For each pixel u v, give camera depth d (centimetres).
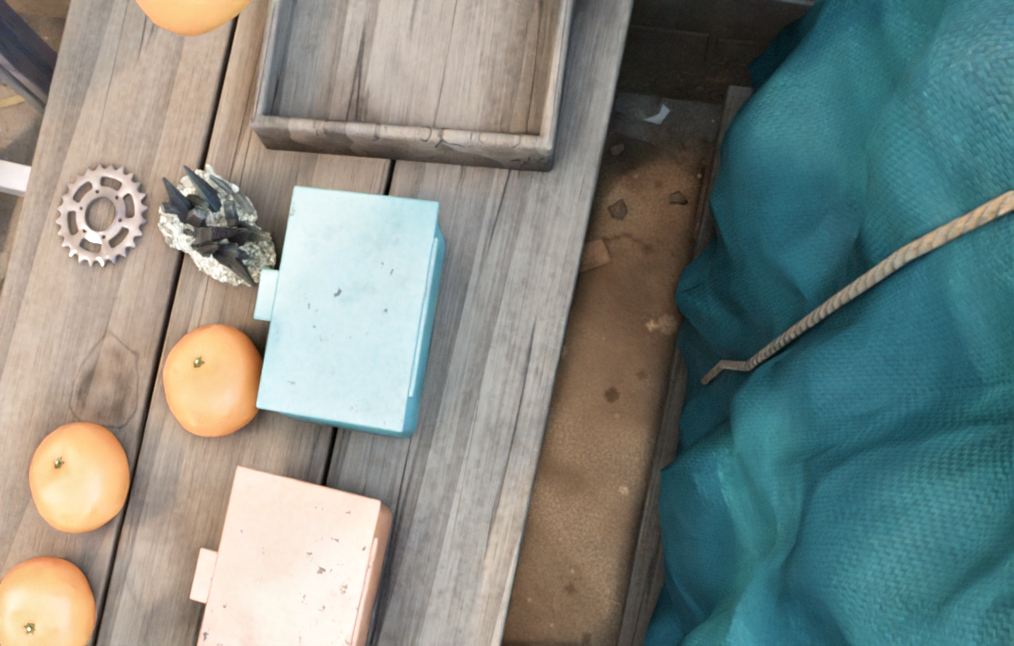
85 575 68.4
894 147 47.7
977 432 44.9
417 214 58.8
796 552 52.6
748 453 64.2
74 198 71.5
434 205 58.7
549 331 62.8
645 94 134.6
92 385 69.7
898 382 53.3
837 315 60.6
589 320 134.0
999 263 43.2
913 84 44.9
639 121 135.0
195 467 67.3
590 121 63.5
